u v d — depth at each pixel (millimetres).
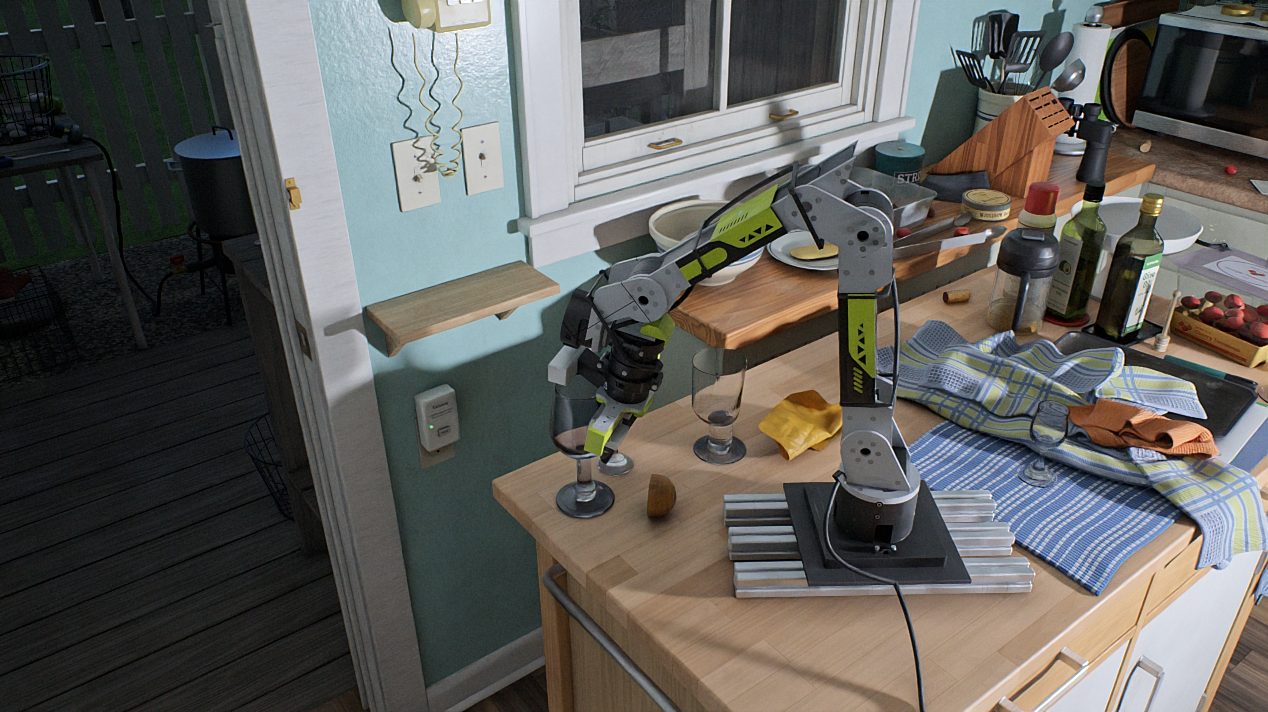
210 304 3803
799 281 1794
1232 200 2240
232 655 2230
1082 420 1397
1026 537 1209
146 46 4034
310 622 2316
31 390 3247
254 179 1483
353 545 1753
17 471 2854
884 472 1087
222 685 2154
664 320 1101
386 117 1462
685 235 1871
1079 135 2216
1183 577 1407
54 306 3547
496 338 1762
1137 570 1161
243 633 2288
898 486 1091
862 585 1093
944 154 2388
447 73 1494
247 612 2347
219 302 3819
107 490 2770
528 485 1314
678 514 1258
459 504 1871
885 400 1106
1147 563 1172
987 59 2338
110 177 4165
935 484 1302
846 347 1023
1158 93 2507
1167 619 1448
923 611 1105
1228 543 1261
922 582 1092
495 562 1997
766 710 987
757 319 1665
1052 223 1683
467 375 1755
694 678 1026
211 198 3449
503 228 1674
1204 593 1523
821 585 1091
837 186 941
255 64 1318
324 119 1390
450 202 1589
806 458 1363
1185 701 1764
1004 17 2263
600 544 1209
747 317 1671
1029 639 1067
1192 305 1631
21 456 2920
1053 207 1675
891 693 1004
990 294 1807
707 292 1758
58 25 3820
